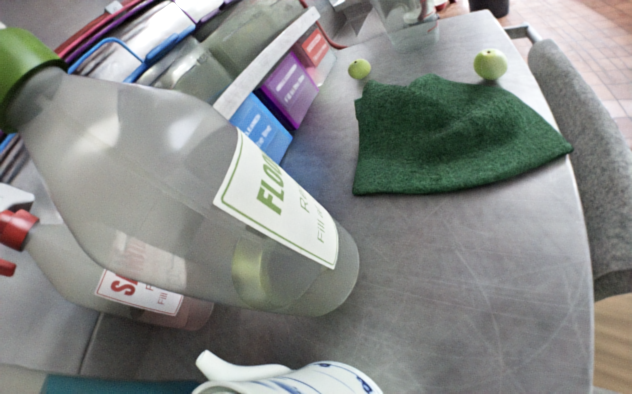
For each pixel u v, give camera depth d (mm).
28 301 140
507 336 72
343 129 257
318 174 238
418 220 145
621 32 515
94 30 166
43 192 168
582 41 698
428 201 148
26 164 149
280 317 164
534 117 113
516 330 71
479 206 121
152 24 253
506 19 1255
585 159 94
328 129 276
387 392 91
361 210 180
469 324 89
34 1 117
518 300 78
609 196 69
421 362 92
